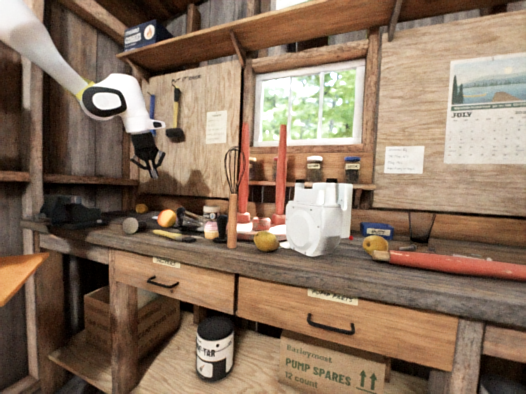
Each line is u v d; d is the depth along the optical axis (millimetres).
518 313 334
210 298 574
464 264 449
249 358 987
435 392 446
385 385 865
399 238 834
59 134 1078
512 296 364
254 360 976
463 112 814
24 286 979
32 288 954
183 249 573
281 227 794
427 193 868
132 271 677
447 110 831
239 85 1148
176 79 1295
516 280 431
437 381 443
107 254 733
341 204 598
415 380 892
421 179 873
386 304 424
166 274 626
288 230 643
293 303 493
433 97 846
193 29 1270
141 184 1431
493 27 770
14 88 908
